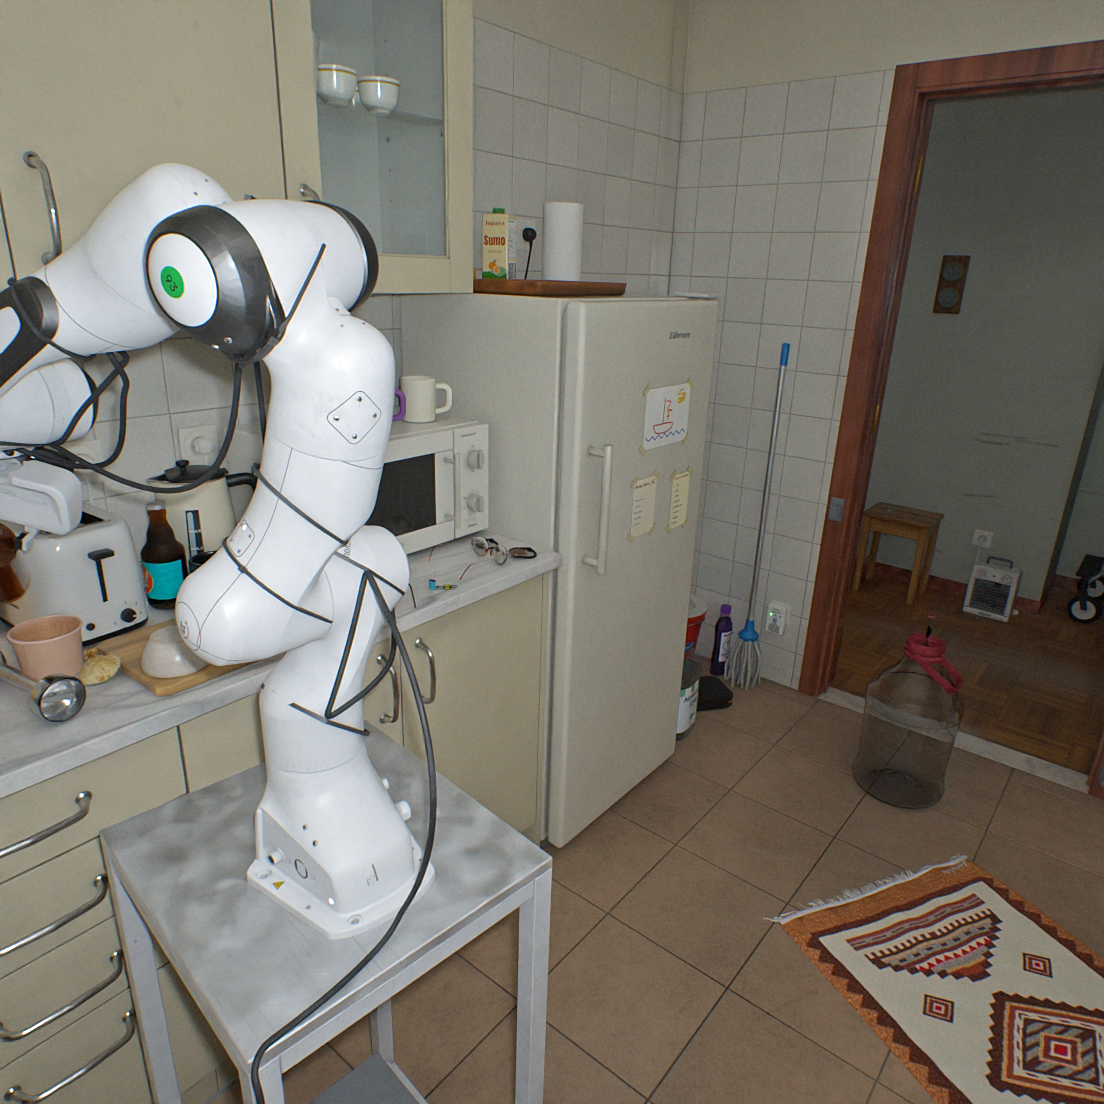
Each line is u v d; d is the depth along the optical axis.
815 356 2.674
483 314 1.779
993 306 3.609
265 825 0.878
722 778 2.486
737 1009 1.705
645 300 1.810
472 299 1.789
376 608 0.847
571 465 1.725
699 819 2.297
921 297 3.788
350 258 0.695
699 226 2.822
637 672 2.170
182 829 0.962
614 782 2.221
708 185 2.764
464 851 0.941
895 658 3.316
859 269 2.517
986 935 1.917
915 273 3.779
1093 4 2.007
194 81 1.197
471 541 1.820
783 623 2.949
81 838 1.095
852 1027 1.673
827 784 2.474
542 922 0.959
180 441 1.629
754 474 2.924
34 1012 1.103
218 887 0.875
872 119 2.389
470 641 1.654
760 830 2.258
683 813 2.319
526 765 1.936
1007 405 3.671
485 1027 1.645
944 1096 1.534
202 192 0.672
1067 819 2.349
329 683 0.837
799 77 2.490
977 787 2.484
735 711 2.871
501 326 1.754
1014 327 3.577
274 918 0.836
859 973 1.800
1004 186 3.470
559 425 1.737
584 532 1.801
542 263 2.160
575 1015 1.678
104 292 0.701
